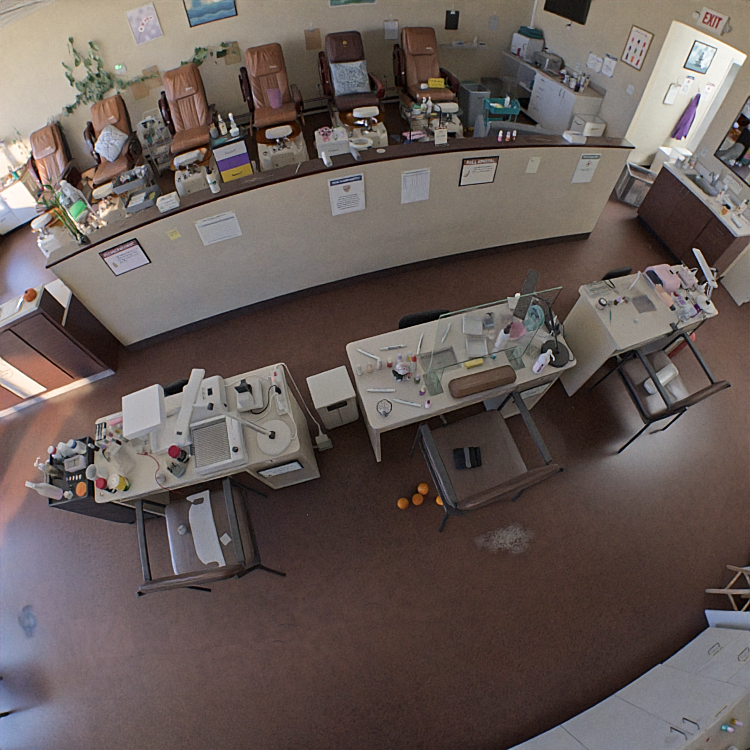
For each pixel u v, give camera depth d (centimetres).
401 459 241.1
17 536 206.2
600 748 112.1
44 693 151.4
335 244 265.2
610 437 243.0
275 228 234.6
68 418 256.2
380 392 180.0
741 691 92.3
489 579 203.4
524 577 202.6
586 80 368.0
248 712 164.4
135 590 196.9
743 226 245.1
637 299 208.3
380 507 226.7
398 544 215.7
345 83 379.5
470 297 302.9
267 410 176.5
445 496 186.9
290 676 177.0
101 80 317.4
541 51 423.4
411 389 180.4
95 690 159.7
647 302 207.2
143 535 153.5
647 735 103.9
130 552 209.0
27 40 226.5
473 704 166.9
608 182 273.2
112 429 165.4
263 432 161.7
